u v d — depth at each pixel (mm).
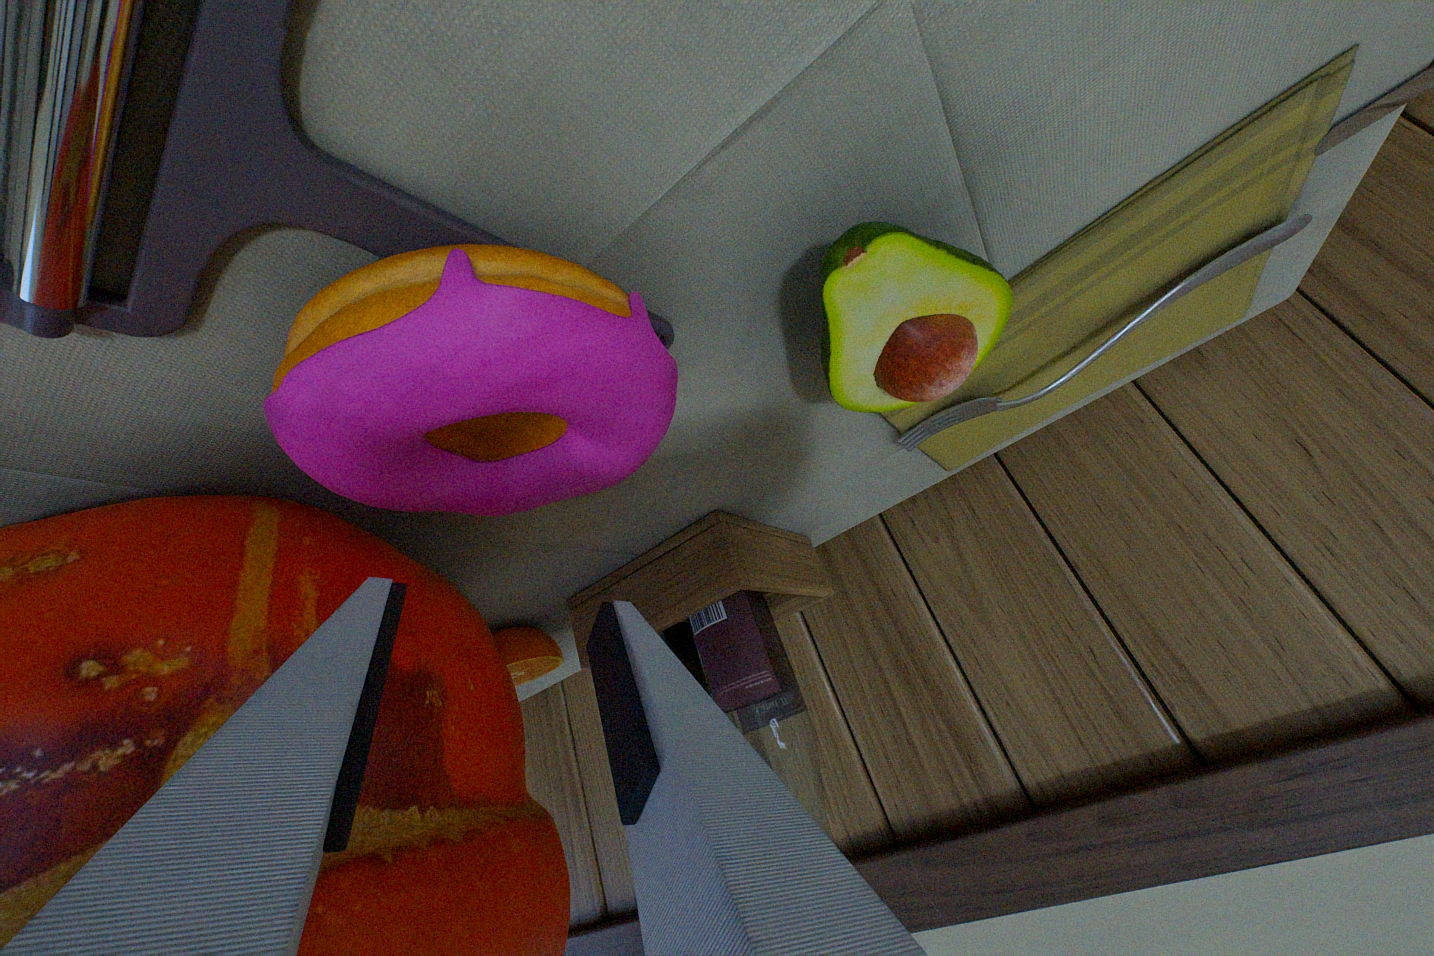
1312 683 334
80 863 107
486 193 131
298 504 183
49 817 106
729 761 64
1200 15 152
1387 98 205
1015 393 328
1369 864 306
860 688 477
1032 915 380
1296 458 360
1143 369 366
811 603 424
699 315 189
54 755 110
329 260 133
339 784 51
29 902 101
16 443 147
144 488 175
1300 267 310
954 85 146
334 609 153
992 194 185
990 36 138
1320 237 287
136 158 105
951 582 456
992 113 157
